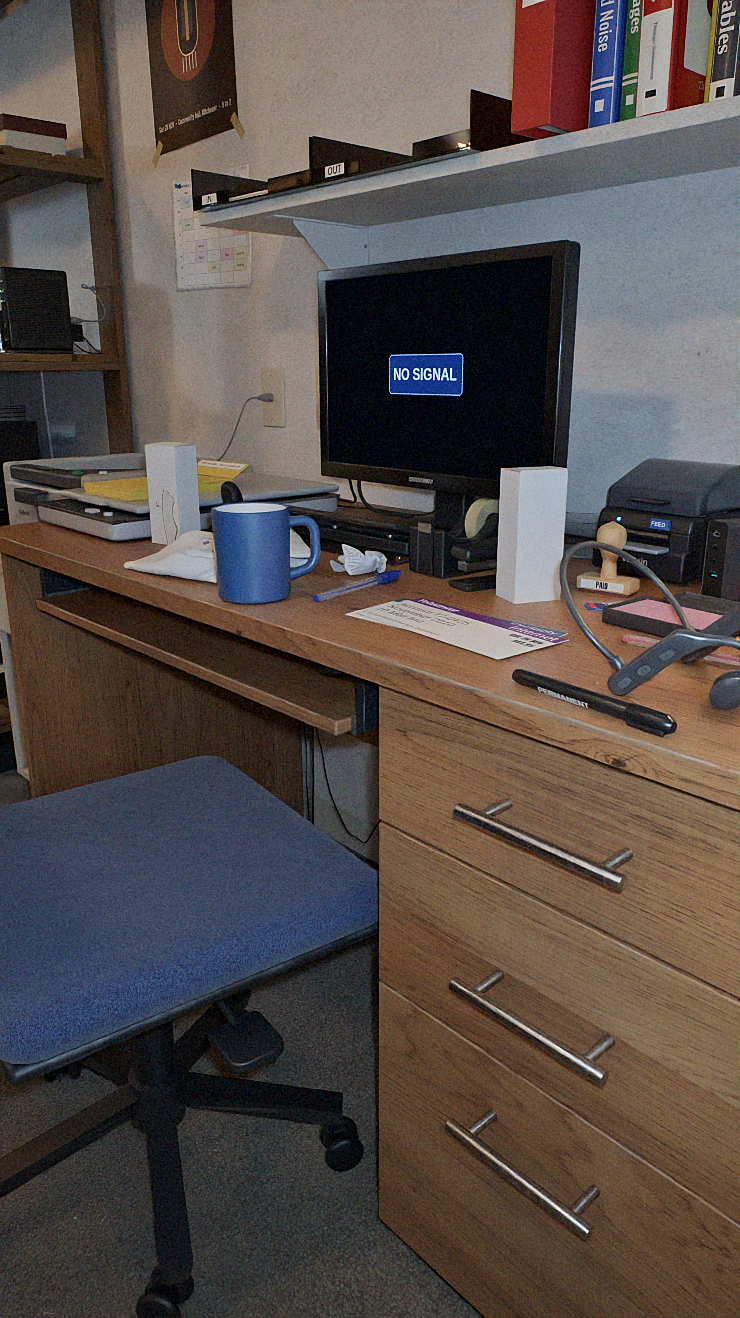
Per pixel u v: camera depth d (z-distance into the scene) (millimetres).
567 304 1028
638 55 942
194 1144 1194
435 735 782
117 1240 1063
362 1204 1107
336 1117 1128
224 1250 1050
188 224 1894
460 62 1330
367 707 896
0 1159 1051
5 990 805
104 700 1588
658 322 1192
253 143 1696
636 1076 697
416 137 1417
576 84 979
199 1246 1055
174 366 2045
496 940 780
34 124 2005
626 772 645
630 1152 719
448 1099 876
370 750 1820
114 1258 1041
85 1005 796
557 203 1263
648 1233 722
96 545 1263
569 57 960
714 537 928
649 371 1215
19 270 1987
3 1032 770
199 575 1033
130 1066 1161
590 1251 776
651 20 905
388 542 1157
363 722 898
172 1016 863
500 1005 739
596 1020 715
